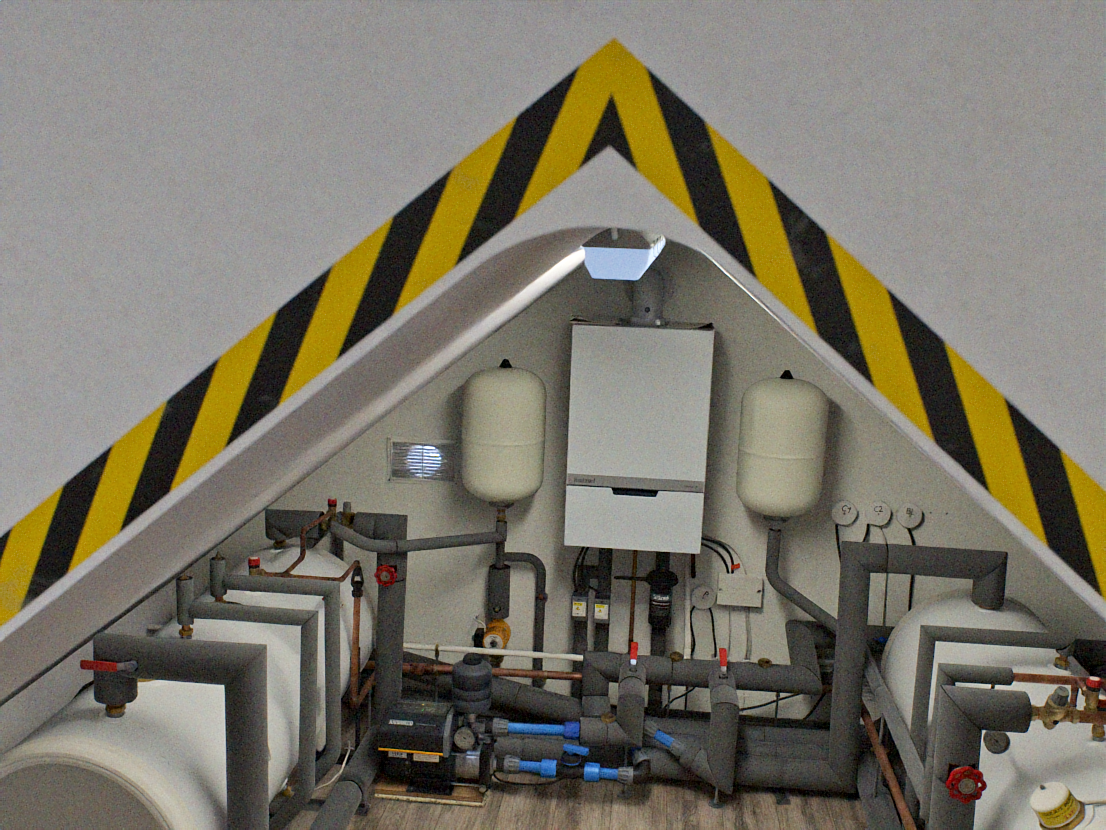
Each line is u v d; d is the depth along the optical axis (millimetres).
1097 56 640
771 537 3679
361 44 683
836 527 3825
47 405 747
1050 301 667
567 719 3759
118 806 2281
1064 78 644
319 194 702
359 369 819
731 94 665
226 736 2376
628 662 3583
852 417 3768
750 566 3896
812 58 657
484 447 3609
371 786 3448
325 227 705
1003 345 674
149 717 2460
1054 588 3797
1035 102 648
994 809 2457
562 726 3393
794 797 3473
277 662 2972
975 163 657
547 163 683
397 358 1040
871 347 682
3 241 730
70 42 702
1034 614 3471
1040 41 642
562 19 668
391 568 3541
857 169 665
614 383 3451
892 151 661
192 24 692
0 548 769
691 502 3492
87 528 759
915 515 3778
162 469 745
